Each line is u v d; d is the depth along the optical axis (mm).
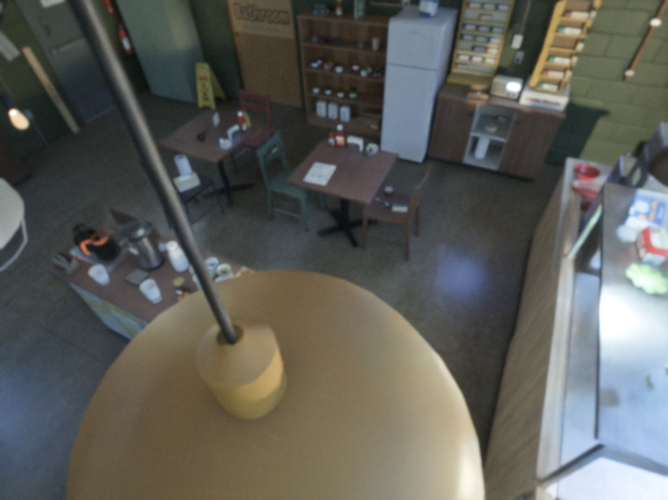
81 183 4630
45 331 3177
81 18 95
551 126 3711
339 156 3450
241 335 259
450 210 4001
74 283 2457
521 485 1522
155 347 317
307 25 4566
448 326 3048
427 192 4222
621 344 1183
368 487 238
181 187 3656
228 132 3642
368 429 255
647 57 3440
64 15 5030
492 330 3005
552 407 1537
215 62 5751
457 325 3050
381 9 4198
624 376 1112
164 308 2285
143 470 243
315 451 237
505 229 3772
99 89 5763
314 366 273
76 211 4260
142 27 5337
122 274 2487
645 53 3428
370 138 5049
